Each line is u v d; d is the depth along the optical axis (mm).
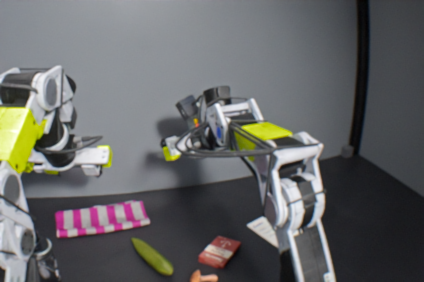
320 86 992
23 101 413
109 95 956
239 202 887
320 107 1006
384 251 499
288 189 370
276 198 374
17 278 330
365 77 963
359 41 957
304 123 1012
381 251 505
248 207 853
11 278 318
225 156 416
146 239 771
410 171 706
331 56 975
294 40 957
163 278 620
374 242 546
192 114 694
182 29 933
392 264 445
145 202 952
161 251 717
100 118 967
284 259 352
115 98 958
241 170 1027
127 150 989
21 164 366
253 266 609
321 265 321
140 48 936
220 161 1015
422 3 635
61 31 915
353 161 974
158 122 979
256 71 968
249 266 612
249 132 445
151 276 630
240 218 807
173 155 673
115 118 969
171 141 699
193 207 897
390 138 830
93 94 953
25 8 897
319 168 988
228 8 928
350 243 581
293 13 941
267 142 398
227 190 965
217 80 966
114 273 649
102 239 782
